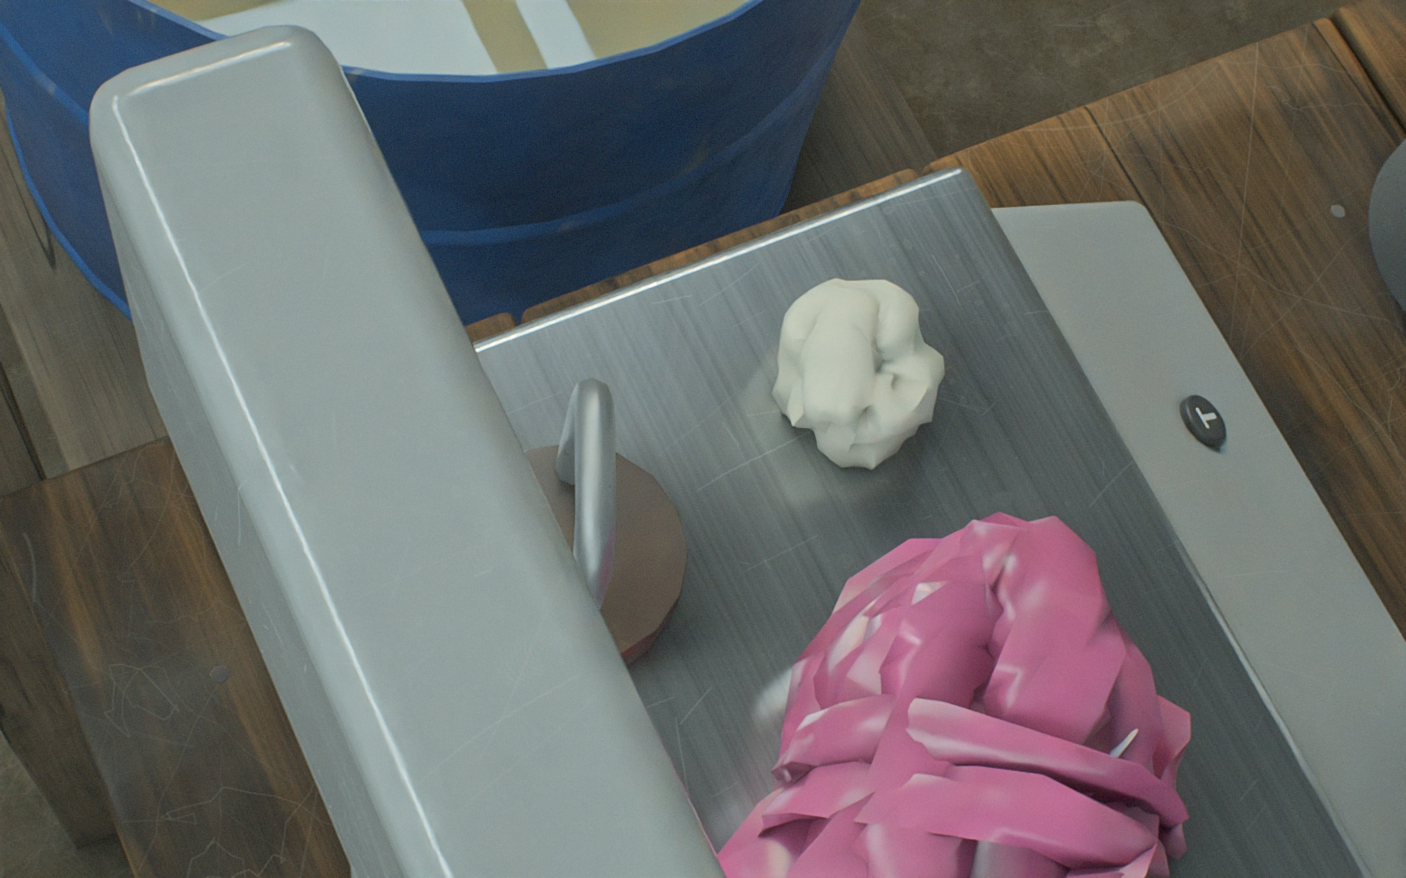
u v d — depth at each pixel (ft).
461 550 0.867
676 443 2.024
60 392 4.385
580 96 3.332
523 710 0.845
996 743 1.699
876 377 1.961
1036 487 2.061
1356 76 2.734
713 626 1.958
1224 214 2.624
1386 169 2.639
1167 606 2.032
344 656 0.849
